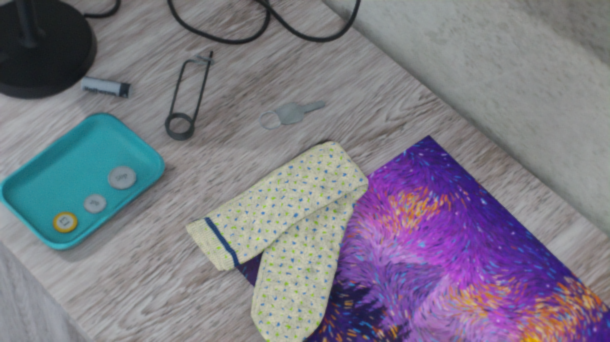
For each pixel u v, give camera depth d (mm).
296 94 1254
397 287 1133
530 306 1129
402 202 1186
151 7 1309
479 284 1139
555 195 1202
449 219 1178
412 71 1301
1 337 1425
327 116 1240
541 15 1095
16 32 1251
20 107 1225
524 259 1157
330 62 1280
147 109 1233
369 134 1231
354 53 1289
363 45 1296
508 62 1169
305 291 1106
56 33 1255
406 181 1200
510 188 1203
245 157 1207
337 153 1167
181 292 1119
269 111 1237
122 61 1266
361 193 1162
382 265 1145
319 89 1259
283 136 1223
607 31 1042
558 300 1134
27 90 1221
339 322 1109
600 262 1162
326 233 1142
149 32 1289
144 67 1263
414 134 1234
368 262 1146
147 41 1282
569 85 1120
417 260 1150
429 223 1174
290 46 1289
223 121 1230
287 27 1297
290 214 1134
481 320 1118
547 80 1140
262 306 1096
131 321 1099
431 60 1263
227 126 1226
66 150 1192
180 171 1193
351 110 1246
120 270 1128
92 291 1114
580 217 1189
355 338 1101
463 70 1231
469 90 1242
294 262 1123
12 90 1223
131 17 1300
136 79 1253
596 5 1035
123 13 1302
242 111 1238
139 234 1150
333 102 1251
